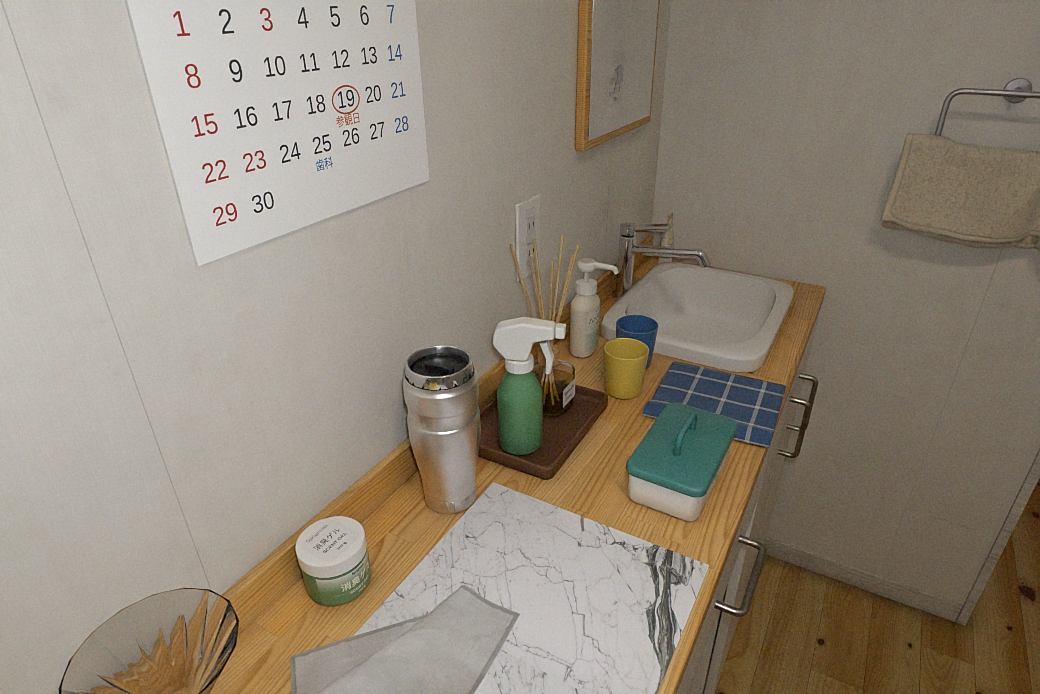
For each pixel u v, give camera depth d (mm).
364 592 656
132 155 436
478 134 791
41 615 453
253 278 548
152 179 452
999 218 1079
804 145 1253
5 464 410
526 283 1000
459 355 713
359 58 588
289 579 657
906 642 1474
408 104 661
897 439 1408
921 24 1079
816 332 1400
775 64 1218
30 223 391
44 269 404
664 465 741
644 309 1294
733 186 1357
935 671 1408
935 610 1532
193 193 477
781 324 1136
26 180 384
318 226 599
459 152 765
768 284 1272
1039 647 1452
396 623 620
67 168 402
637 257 1407
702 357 1047
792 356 1072
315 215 587
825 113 1211
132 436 484
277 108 524
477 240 846
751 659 1446
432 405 666
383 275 697
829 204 1276
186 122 459
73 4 383
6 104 366
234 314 540
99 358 448
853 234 1277
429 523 742
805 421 1136
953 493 1395
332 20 551
